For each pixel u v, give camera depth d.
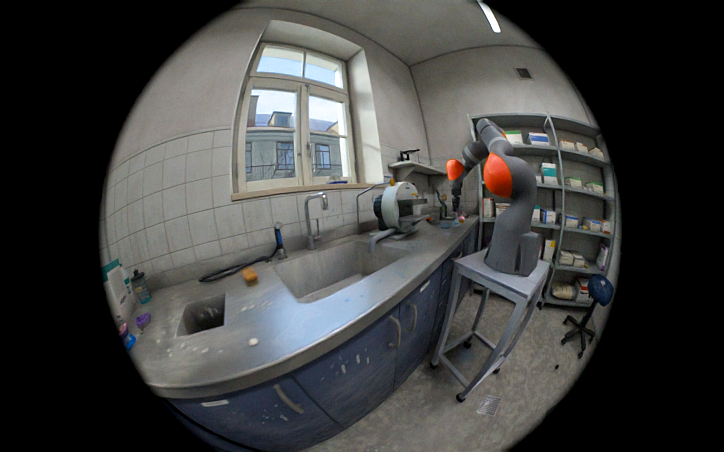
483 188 1.447
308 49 0.841
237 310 0.309
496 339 0.807
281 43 0.627
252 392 0.157
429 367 0.801
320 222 0.939
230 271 0.536
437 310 0.740
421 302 0.559
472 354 0.780
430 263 0.515
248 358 0.176
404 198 0.862
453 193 0.988
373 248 0.779
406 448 0.238
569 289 0.535
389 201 0.822
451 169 0.921
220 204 0.553
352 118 1.360
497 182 0.421
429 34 0.707
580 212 0.474
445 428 0.303
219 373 0.120
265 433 0.133
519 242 0.391
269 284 0.460
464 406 0.404
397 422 0.436
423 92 1.577
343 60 1.133
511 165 0.362
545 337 0.490
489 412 0.264
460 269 0.591
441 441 0.219
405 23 0.594
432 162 1.862
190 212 0.446
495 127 0.504
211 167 0.488
